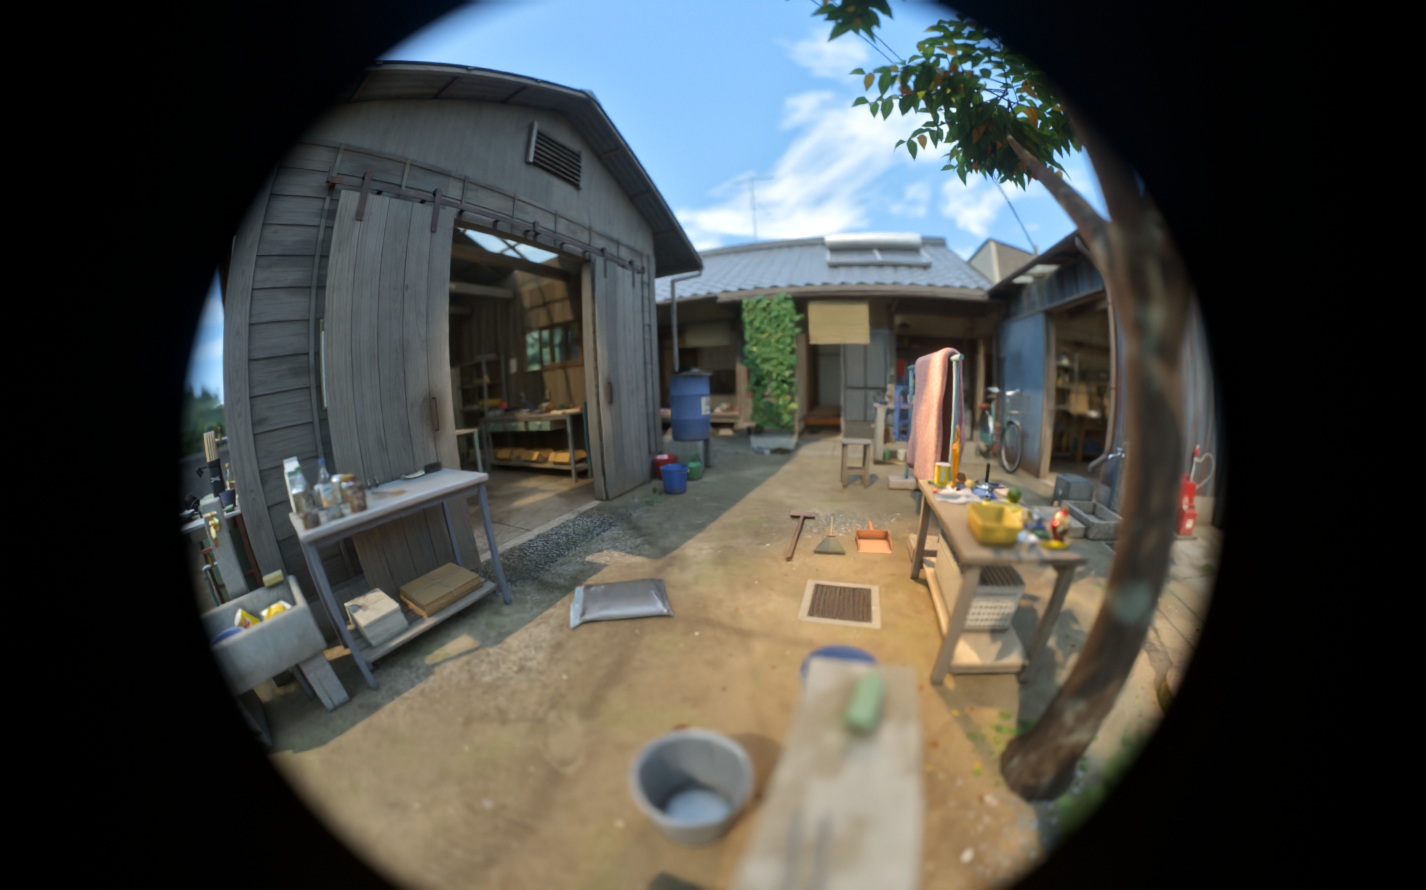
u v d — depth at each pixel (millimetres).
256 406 768
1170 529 294
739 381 6706
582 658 1307
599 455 3278
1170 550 297
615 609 1580
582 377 4438
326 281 954
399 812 467
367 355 1253
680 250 4153
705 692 1137
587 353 3090
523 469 4898
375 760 602
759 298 5153
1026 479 3303
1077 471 3433
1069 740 422
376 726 735
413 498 1163
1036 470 3303
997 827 411
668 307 6916
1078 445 3771
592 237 2836
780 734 929
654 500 3302
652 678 1211
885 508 2835
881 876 242
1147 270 238
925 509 1646
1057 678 809
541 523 2812
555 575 1984
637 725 986
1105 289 1642
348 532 910
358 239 1036
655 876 480
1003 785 527
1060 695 510
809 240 7591
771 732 941
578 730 945
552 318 4431
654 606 1612
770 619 1552
